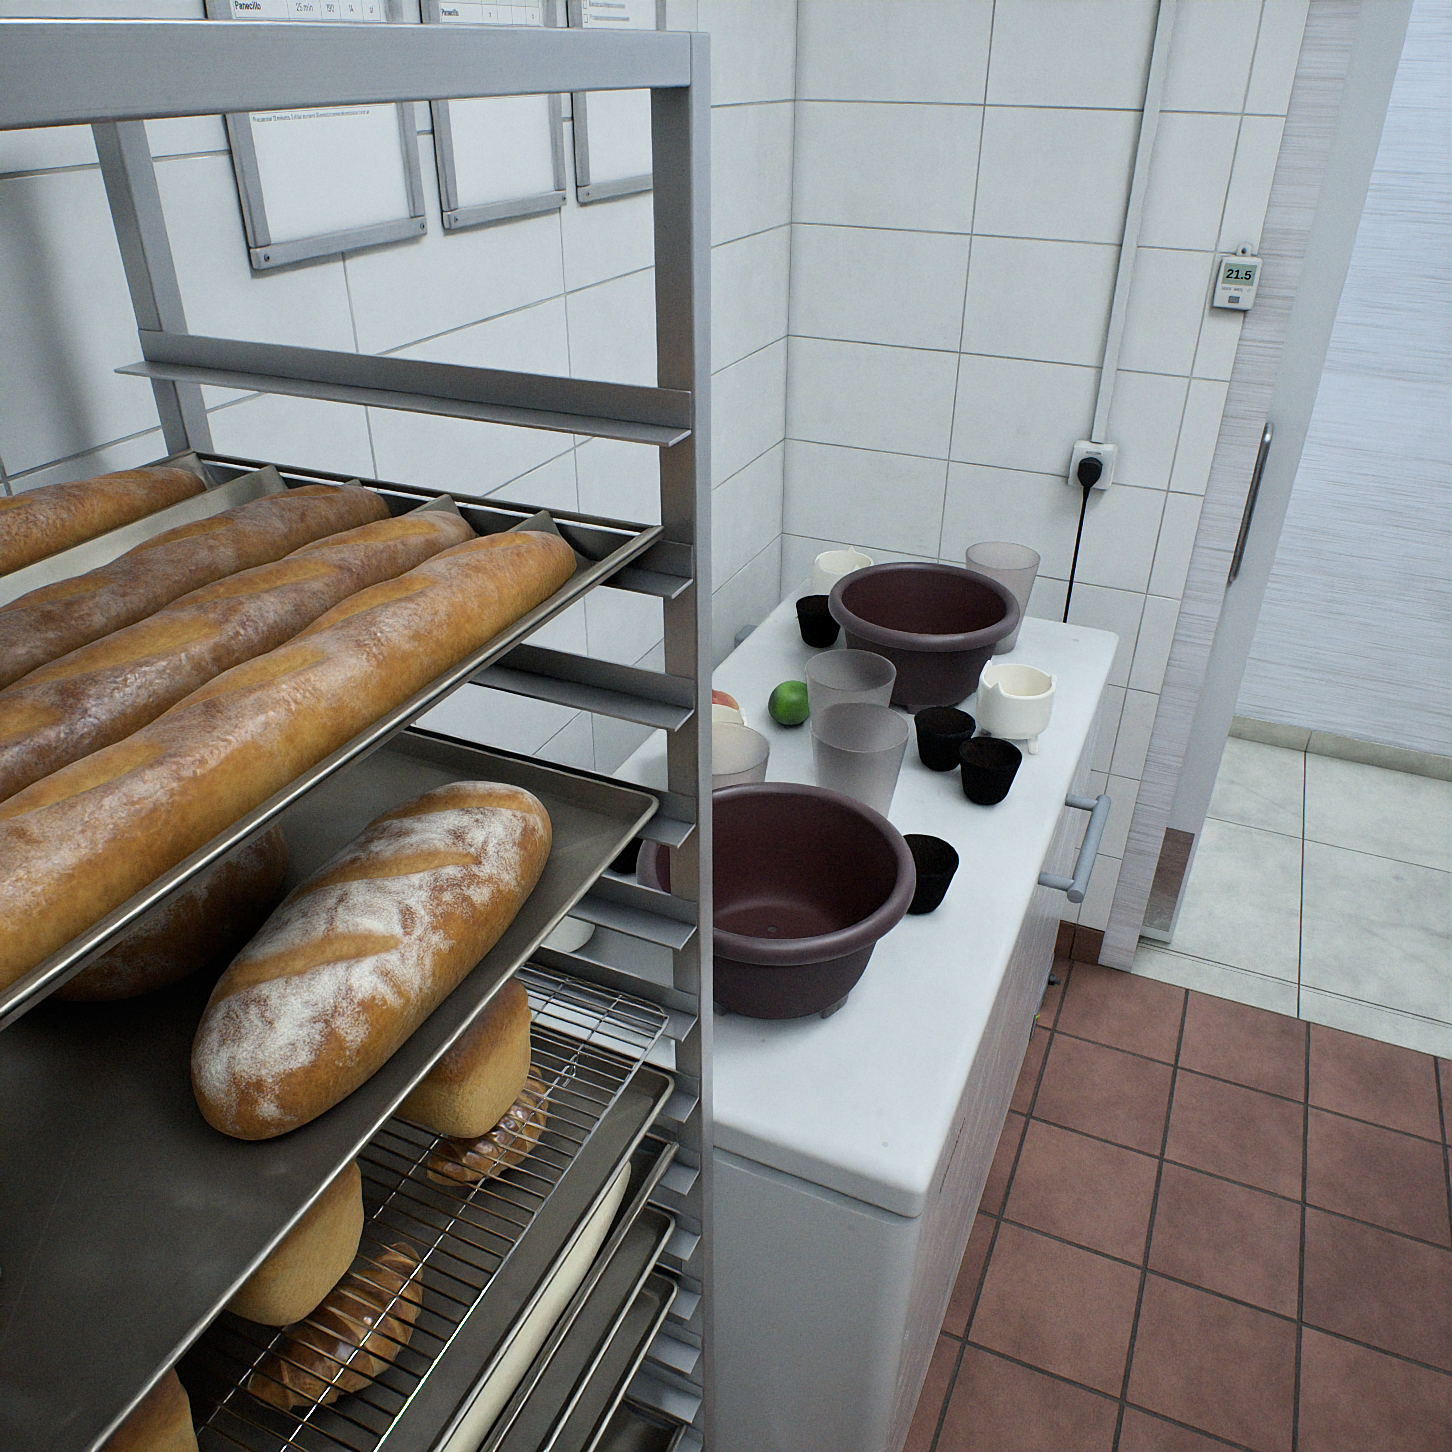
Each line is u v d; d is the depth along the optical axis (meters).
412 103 1.113
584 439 1.578
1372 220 2.685
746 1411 1.382
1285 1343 1.810
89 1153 0.571
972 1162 1.588
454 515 0.703
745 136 1.826
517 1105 0.895
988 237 1.948
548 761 0.853
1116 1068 2.314
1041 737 1.743
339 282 1.094
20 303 0.811
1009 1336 1.826
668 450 0.689
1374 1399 1.729
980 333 2.029
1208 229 1.806
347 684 0.500
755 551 2.269
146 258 0.787
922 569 1.916
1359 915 2.724
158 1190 0.553
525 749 1.615
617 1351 1.067
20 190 0.792
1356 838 2.993
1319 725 3.316
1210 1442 1.678
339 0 1.007
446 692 0.535
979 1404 1.731
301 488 0.698
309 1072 0.573
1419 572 3.010
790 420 2.258
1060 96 1.802
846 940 1.115
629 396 0.680
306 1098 0.574
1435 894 2.792
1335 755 3.329
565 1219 0.866
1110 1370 1.776
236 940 0.710
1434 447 2.857
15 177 0.787
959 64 1.839
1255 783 3.217
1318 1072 2.302
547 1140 0.929
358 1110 0.597
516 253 1.342
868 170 1.975
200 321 0.958
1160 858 2.528
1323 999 2.481
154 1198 0.549
